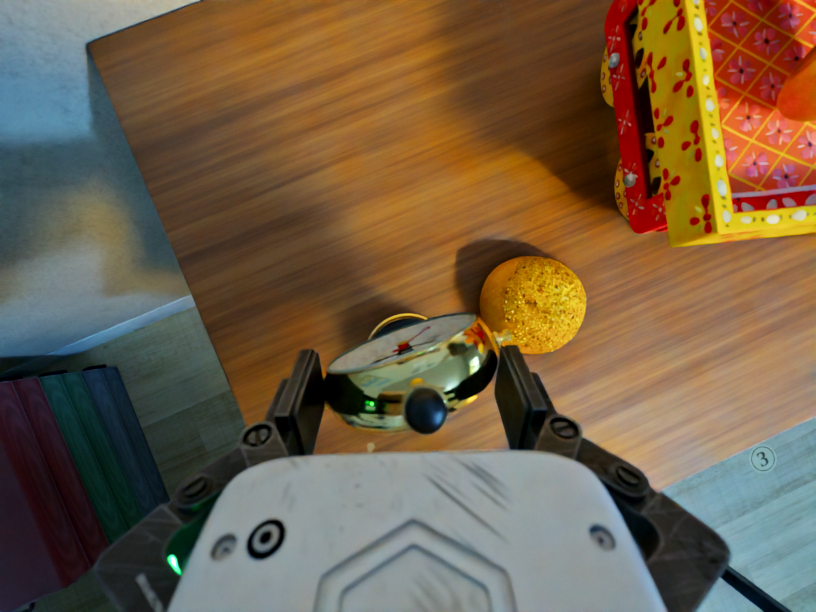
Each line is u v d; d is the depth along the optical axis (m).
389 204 0.274
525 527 0.078
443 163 0.276
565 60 0.283
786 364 0.281
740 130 0.195
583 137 0.282
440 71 0.279
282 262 0.269
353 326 0.269
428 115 0.277
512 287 0.243
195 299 0.265
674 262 0.281
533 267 0.245
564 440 0.115
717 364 0.279
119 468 0.905
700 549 0.094
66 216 0.455
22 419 0.742
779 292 0.283
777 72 0.198
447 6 0.281
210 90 0.271
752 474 1.095
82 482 0.802
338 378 0.146
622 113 0.252
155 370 1.037
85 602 1.005
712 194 0.167
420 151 0.276
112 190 0.444
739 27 0.198
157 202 0.267
